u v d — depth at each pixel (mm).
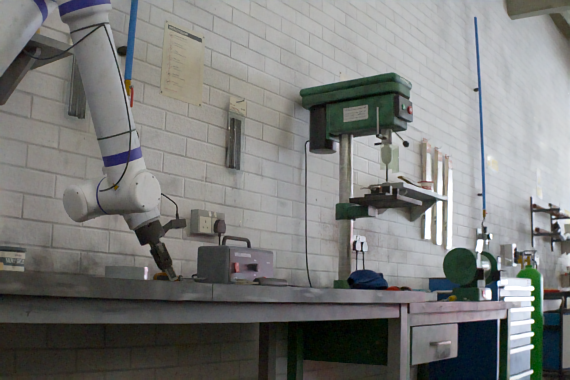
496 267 3517
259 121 2872
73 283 1186
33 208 1948
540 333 4569
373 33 3785
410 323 2540
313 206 3152
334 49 3421
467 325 3813
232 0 2785
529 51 6554
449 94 4635
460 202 4634
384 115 2825
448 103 4604
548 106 6981
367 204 2848
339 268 2899
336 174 3338
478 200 4932
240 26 2816
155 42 2409
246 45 2840
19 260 1725
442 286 3941
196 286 1444
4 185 1871
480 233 4856
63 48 1812
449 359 3845
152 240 1817
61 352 1980
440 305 2655
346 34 3534
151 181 1658
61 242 2021
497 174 5343
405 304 2328
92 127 2153
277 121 2976
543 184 6521
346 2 3566
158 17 2429
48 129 2012
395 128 2862
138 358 2229
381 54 3841
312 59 3246
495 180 5290
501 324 3498
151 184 1657
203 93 2601
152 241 1818
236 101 2759
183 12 2539
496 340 3697
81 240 2084
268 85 2943
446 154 4442
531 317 4572
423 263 4072
